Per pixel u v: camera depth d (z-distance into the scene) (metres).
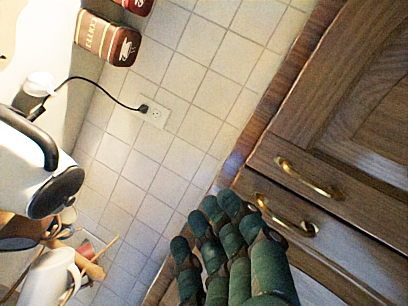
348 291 0.305
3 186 0.374
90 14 0.501
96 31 0.502
